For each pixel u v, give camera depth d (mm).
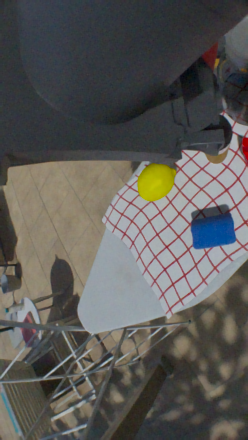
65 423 1623
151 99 54
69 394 1627
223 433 889
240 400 886
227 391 940
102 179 1666
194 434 984
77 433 1522
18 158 54
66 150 55
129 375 1316
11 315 2219
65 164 1970
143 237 455
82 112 53
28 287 2130
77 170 1855
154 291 424
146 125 69
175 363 1150
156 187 383
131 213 479
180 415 1063
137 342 1320
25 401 1113
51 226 1980
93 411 368
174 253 410
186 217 405
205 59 121
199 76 121
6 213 2646
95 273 520
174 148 75
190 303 379
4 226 2642
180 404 1079
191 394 1055
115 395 1355
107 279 497
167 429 1088
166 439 1075
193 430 994
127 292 461
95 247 1625
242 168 350
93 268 526
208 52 121
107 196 1615
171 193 429
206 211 383
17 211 2445
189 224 400
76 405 1214
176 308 392
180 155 84
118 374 1367
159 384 983
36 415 1132
